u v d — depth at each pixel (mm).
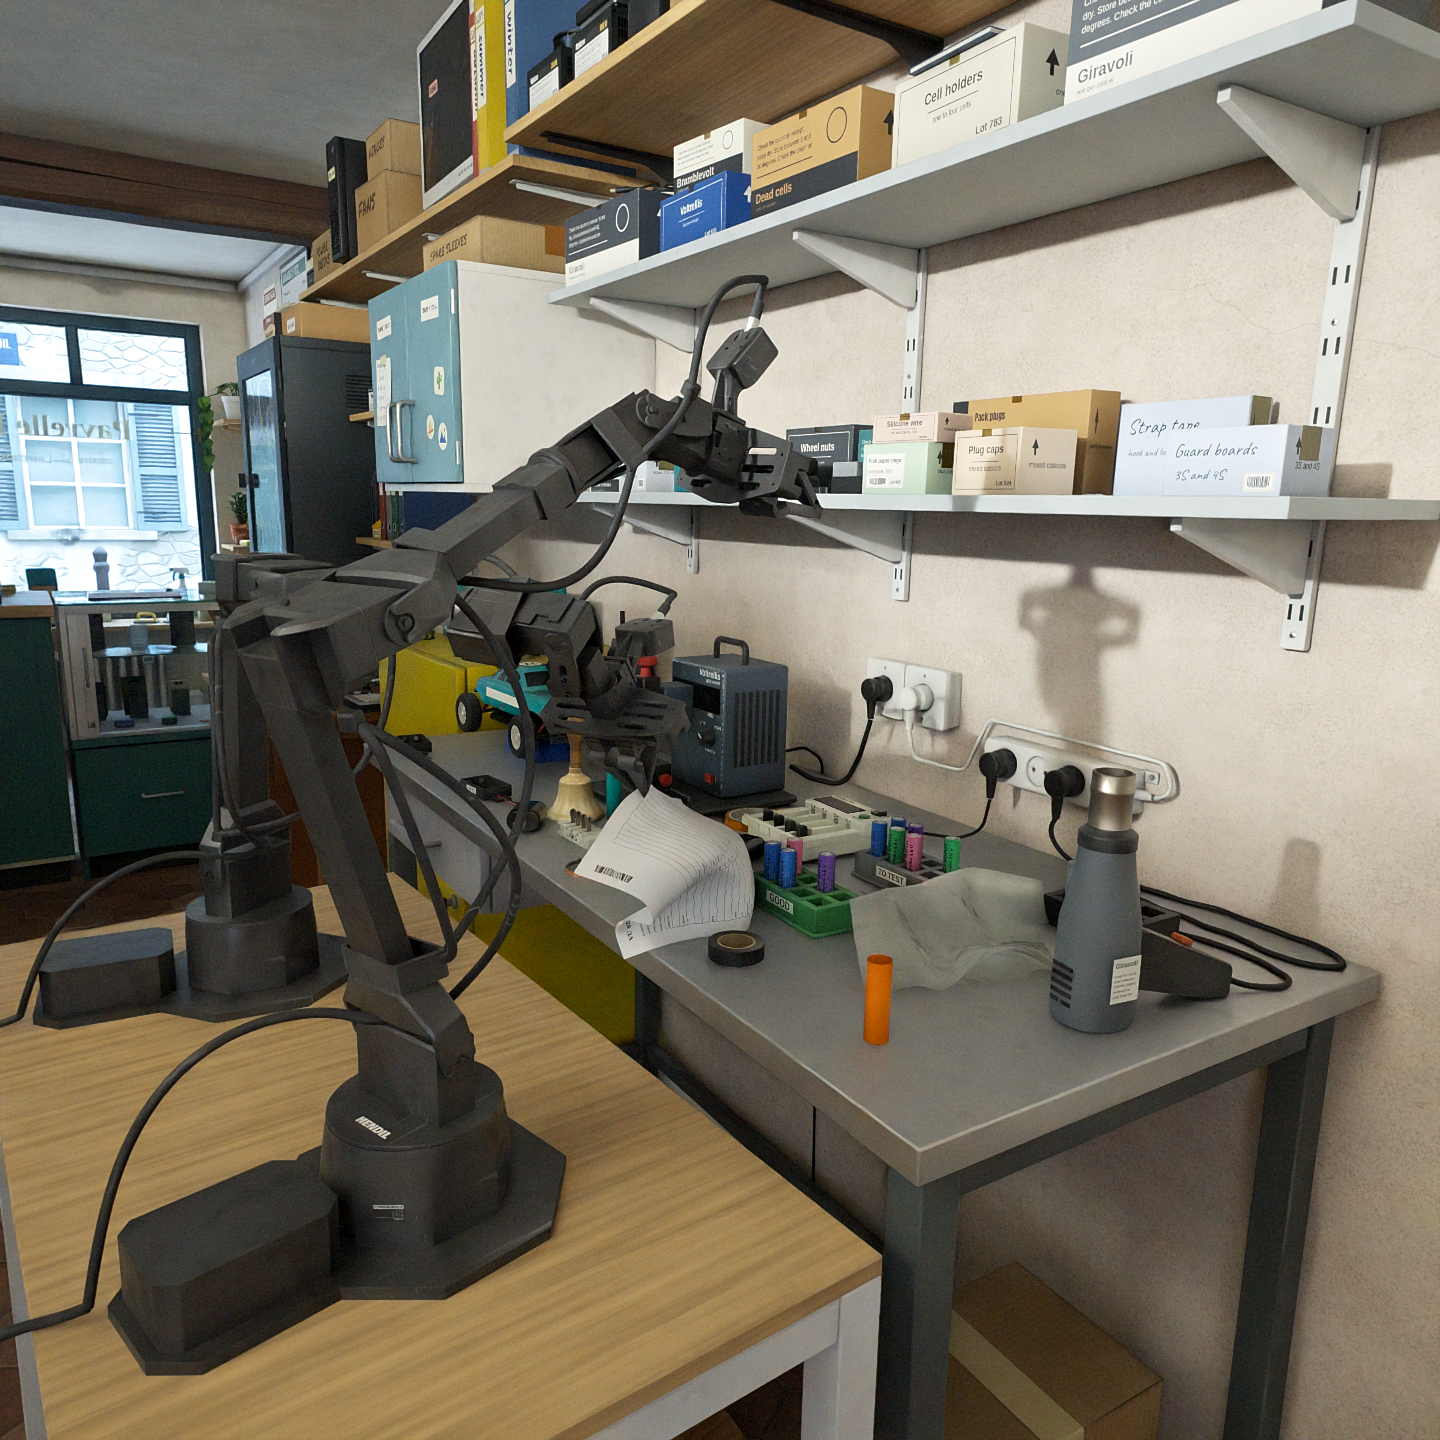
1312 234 1081
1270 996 1014
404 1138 740
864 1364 765
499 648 798
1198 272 1185
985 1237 1606
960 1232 1651
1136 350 1257
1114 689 1324
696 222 1614
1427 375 1006
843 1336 746
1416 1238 1088
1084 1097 853
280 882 1174
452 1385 641
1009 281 1403
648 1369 654
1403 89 923
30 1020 1068
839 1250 760
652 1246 761
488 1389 638
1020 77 1085
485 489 2039
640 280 1762
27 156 3404
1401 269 1017
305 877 3641
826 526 1518
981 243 1437
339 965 1180
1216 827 1226
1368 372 1049
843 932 1139
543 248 2034
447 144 2437
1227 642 1194
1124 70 991
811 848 1353
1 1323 1780
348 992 774
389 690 1037
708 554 2075
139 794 3765
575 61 1732
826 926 1130
